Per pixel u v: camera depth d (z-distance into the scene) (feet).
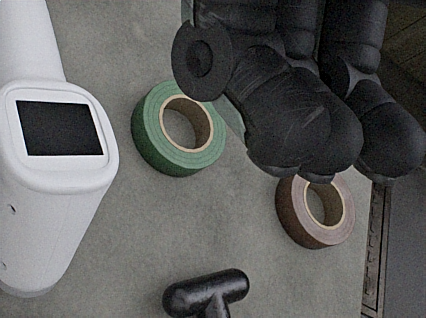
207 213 1.129
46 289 0.818
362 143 0.314
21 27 0.808
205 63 0.280
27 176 0.652
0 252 0.758
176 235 1.070
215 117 1.148
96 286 0.948
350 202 1.294
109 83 1.102
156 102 1.075
